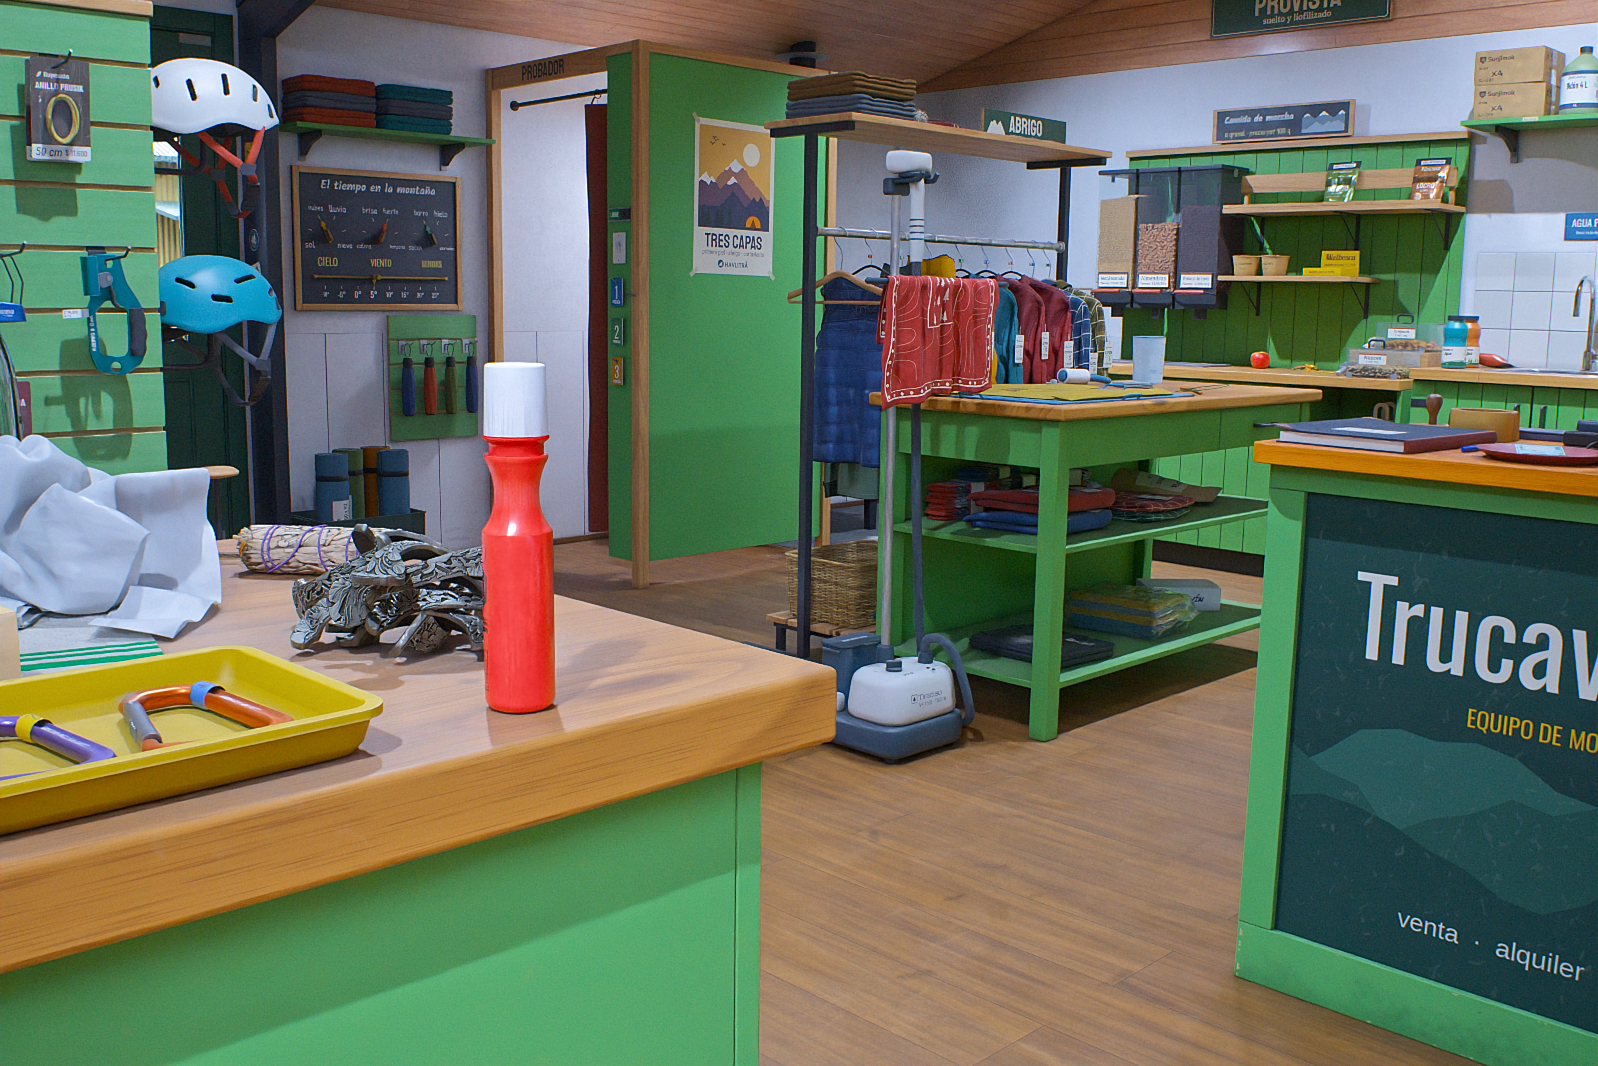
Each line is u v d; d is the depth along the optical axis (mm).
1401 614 2145
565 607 875
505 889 641
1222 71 6385
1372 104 5917
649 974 708
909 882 2782
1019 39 7146
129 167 2332
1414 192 5636
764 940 2519
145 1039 531
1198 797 3282
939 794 3286
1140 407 3754
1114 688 4215
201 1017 546
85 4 2243
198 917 517
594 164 5640
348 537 952
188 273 2527
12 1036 497
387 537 759
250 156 2550
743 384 5826
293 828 539
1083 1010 2277
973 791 3309
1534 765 2025
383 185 5713
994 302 3523
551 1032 669
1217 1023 2235
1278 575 2271
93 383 2336
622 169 5397
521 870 646
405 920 606
